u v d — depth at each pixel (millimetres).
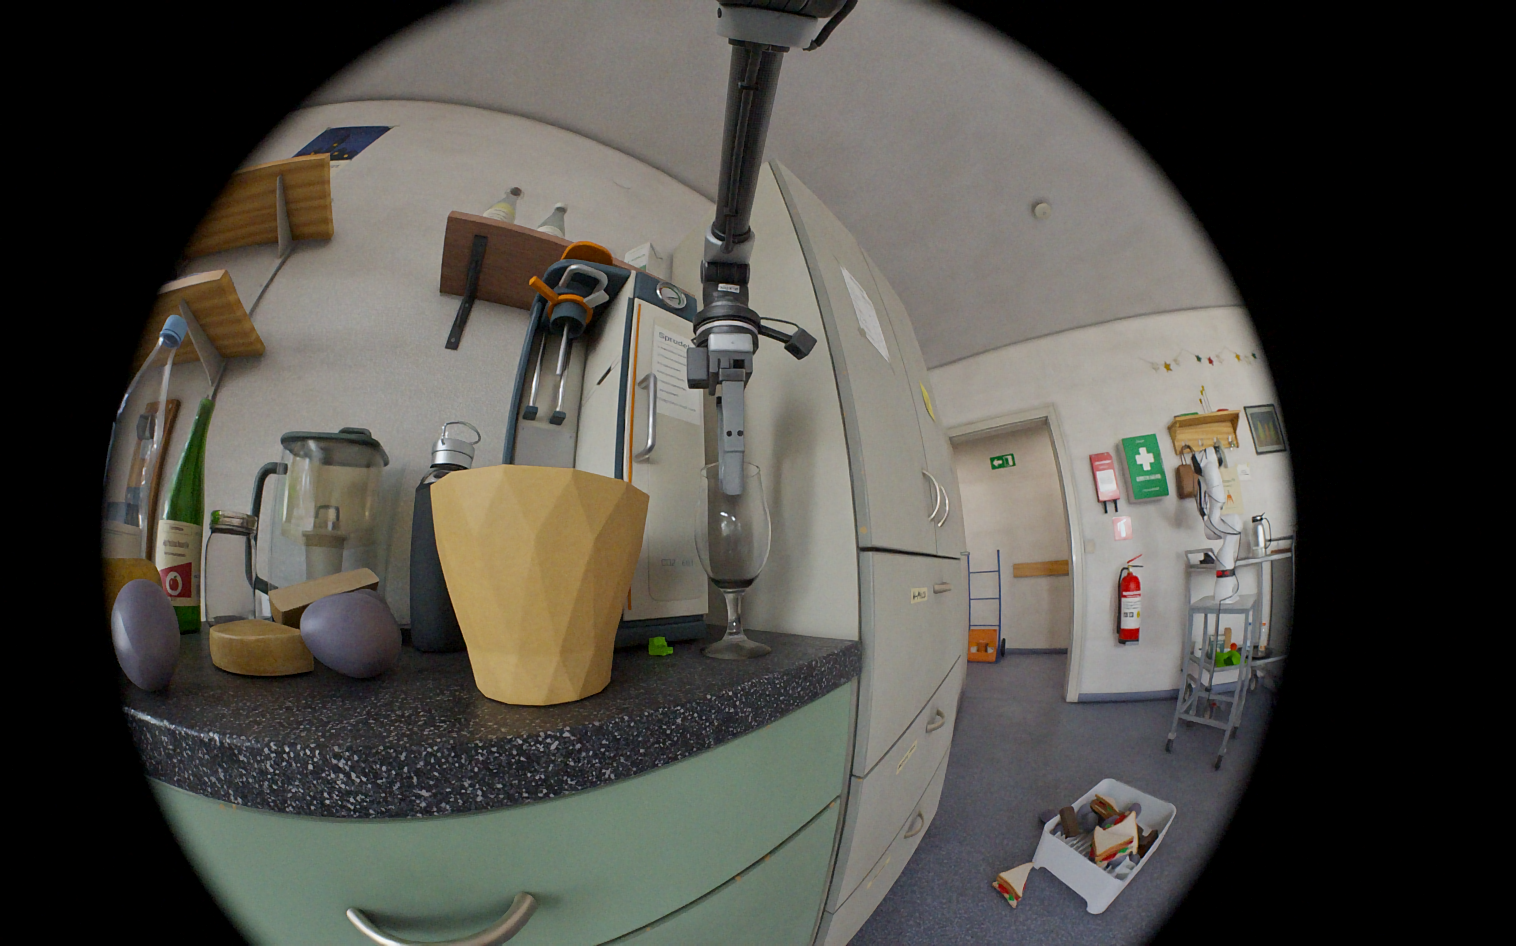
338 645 125
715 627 481
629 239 723
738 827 207
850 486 395
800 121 555
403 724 108
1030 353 1447
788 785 247
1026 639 2433
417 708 129
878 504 401
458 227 300
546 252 411
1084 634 1217
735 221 200
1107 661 1051
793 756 252
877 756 374
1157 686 674
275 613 133
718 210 194
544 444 416
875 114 437
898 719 425
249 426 201
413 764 90
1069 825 376
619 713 161
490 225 320
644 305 359
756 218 519
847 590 394
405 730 103
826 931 314
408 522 418
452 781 99
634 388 342
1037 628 2346
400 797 82
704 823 188
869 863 390
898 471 478
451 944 57
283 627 121
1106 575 1129
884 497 419
